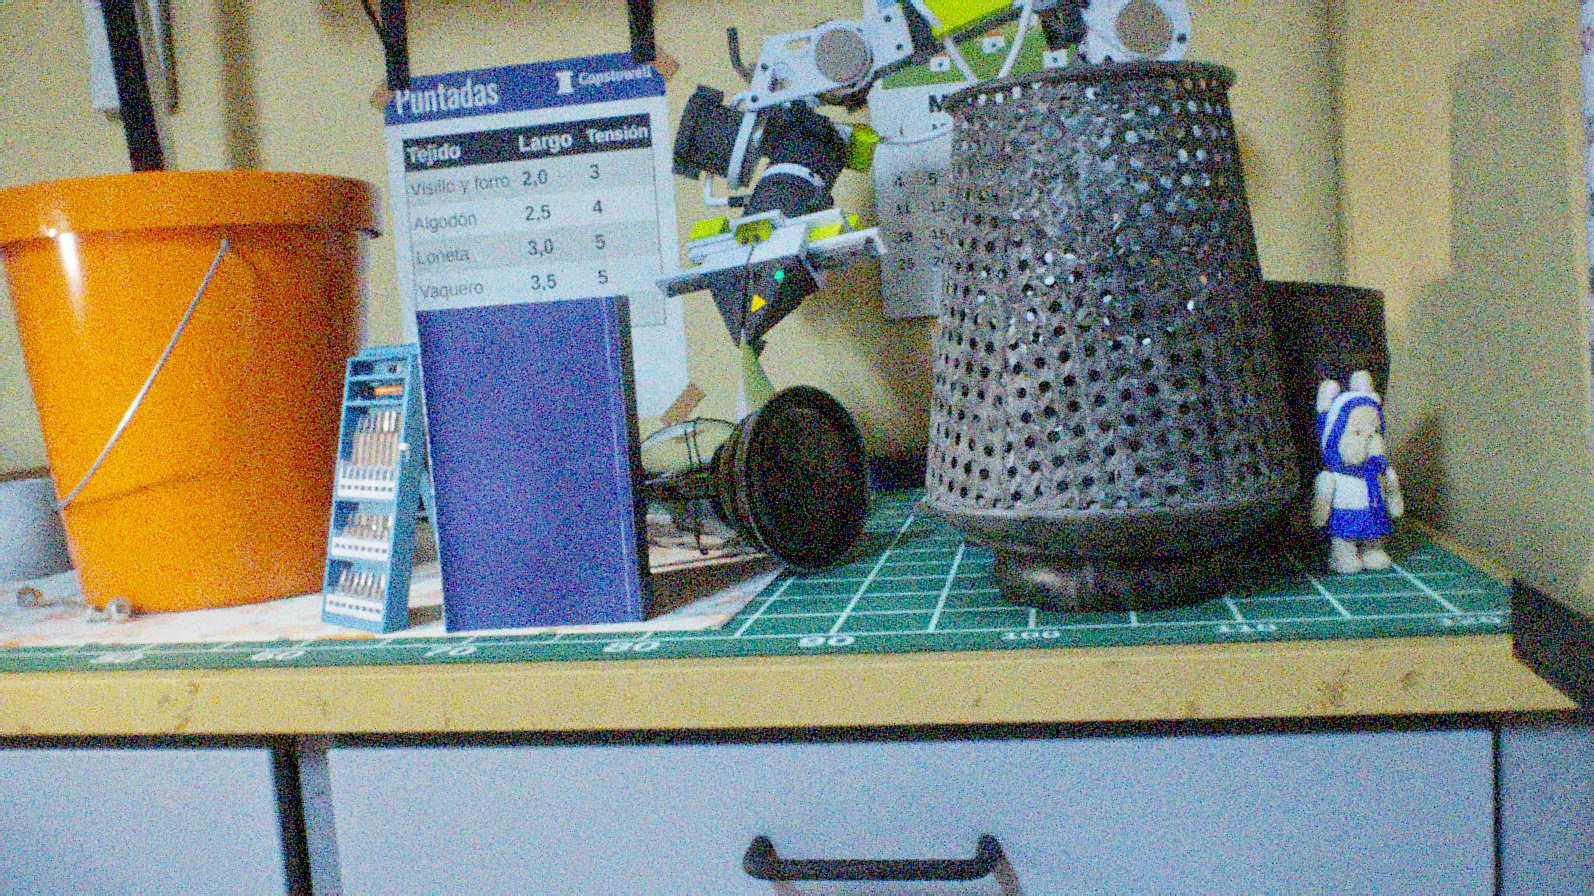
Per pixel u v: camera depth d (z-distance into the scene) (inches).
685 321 54.16
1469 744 24.12
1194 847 25.18
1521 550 31.21
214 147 57.08
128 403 33.67
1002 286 27.16
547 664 27.24
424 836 27.99
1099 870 25.55
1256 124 49.60
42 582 42.07
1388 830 24.52
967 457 27.79
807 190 42.65
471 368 29.46
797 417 34.75
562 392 29.35
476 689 26.94
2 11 58.28
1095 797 25.43
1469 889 24.36
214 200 33.06
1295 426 31.88
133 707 28.41
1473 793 24.19
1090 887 25.61
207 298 33.64
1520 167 29.84
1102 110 26.30
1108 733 25.65
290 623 32.49
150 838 29.20
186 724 28.21
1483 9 31.61
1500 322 31.84
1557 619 14.69
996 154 27.34
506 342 29.34
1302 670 24.07
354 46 55.52
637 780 27.03
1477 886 24.33
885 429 53.15
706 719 26.15
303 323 35.33
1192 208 30.95
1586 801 24.07
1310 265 49.75
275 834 28.63
